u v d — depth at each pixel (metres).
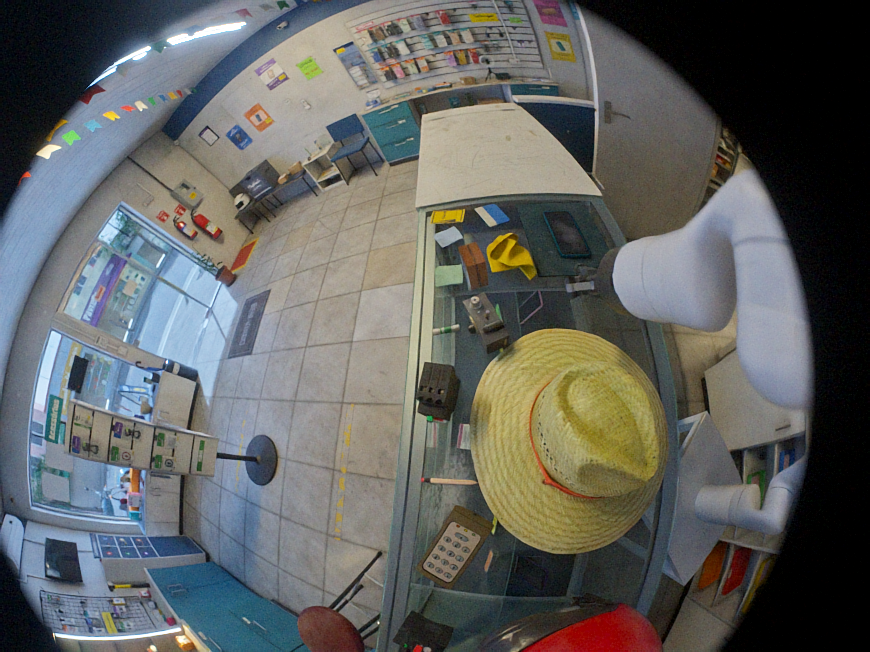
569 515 0.285
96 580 0.602
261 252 2.960
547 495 0.306
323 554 1.414
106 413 0.710
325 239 2.374
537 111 0.670
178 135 1.533
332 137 2.174
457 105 1.614
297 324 2.105
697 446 0.293
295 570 1.451
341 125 1.999
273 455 1.772
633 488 0.190
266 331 2.279
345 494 1.483
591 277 0.206
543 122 0.726
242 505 1.808
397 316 1.706
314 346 1.937
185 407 2.409
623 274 0.138
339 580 1.318
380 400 1.574
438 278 0.521
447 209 0.603
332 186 2.758
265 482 1.737
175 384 2.289
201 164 2.236
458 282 0.499
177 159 1.817
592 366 0.237
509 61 0.873
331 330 1.912
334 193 2.716
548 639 0.144
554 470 0.273
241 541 1.714
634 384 0.194
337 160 2.441
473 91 1.429
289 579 1.445
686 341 0.842
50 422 0.415
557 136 0.778
